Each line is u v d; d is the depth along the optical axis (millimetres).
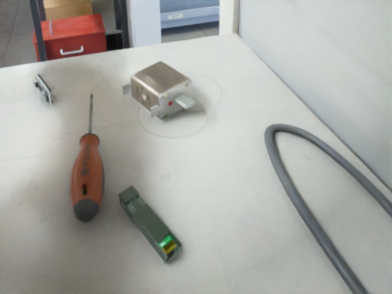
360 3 342
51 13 2140
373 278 253
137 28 1765
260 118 384
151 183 321
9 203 316
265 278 254
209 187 314
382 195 295
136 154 351
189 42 531
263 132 366
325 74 404
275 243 273
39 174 339
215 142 358
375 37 331
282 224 284
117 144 363
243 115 389
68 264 269
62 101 430
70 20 2027
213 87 434
